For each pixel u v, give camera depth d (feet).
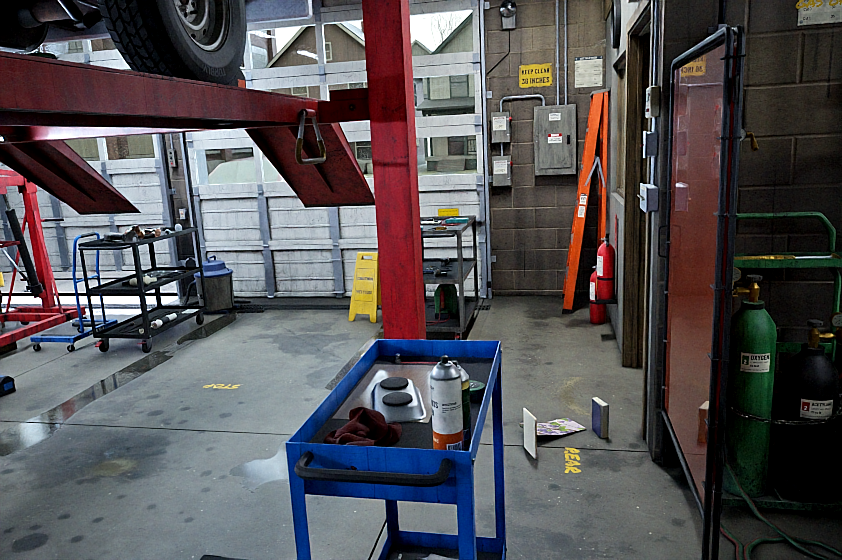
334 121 10.127
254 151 21.481
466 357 6.881
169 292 24.283
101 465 10.847
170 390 14.143
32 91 4.606
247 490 9.800
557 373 13.939
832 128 8.529
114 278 27.529
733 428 8.457
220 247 22.505
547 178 19.933
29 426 12.610
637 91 12.805
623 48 13.920
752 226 8.992
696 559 7.695
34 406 13.632
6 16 8.311
